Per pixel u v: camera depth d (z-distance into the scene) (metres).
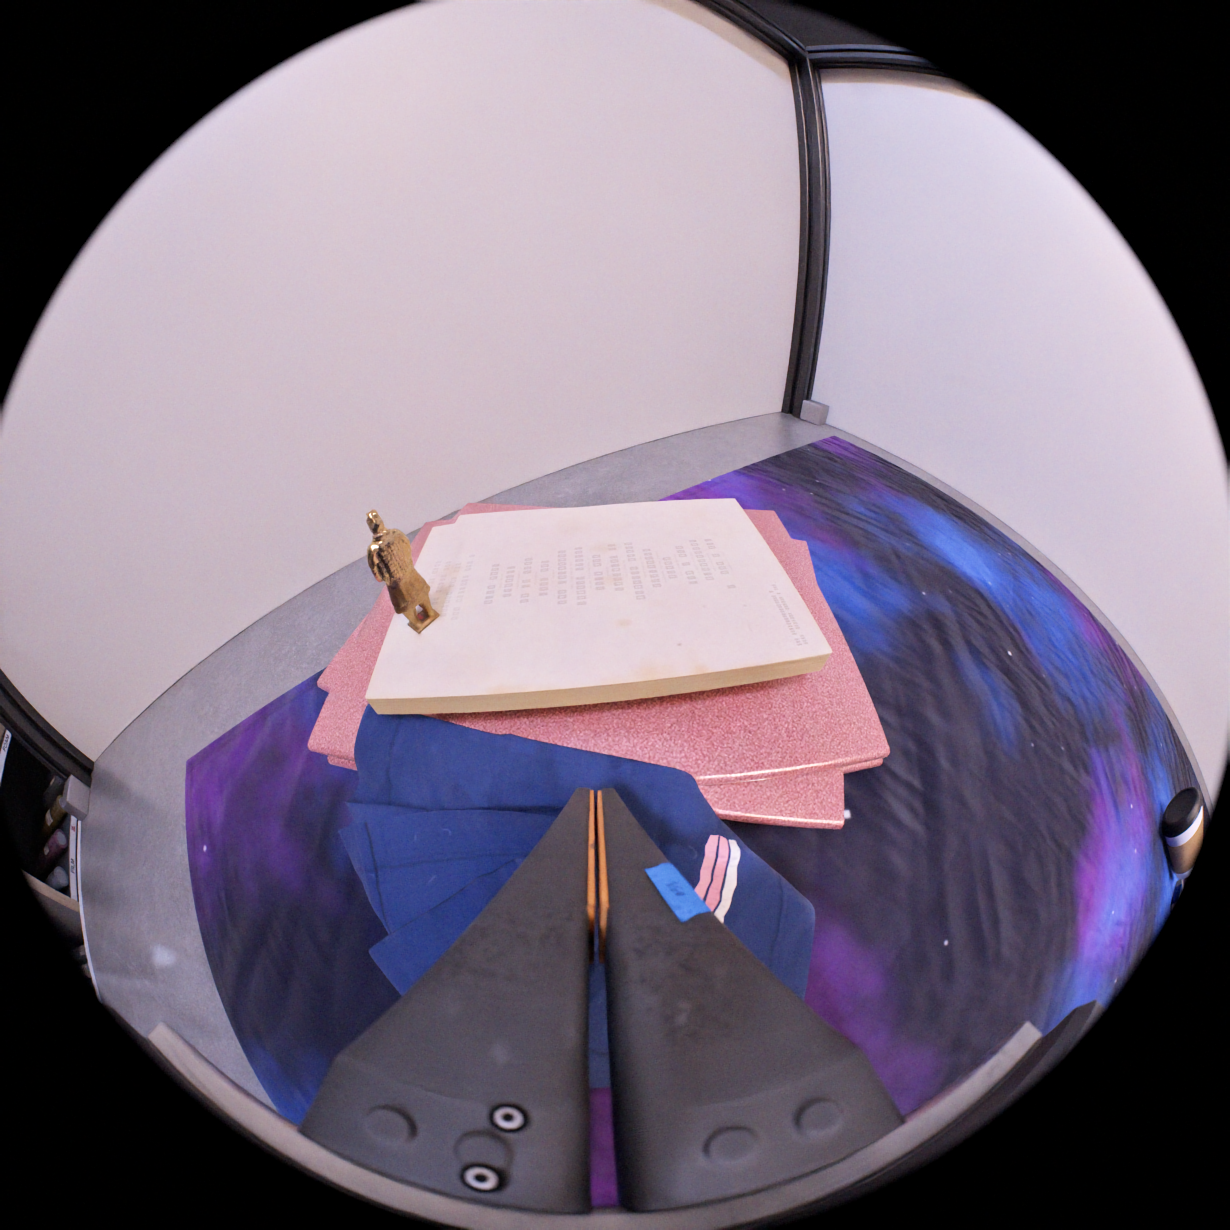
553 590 0.165
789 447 0.425
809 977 0.082
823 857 0.119
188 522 0.154
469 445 0.299
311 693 0.188
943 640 0.192
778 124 0.135
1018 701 0.146
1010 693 0.152
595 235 0.219
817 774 0.135
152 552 0.134
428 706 0.131
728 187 0.218
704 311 0.340
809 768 0.132
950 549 0.268
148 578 0.137
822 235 0.284
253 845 0.113
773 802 0.129
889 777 0.138
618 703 0.161
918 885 0.096
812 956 0.088
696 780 0.134
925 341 0.295
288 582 0.250
